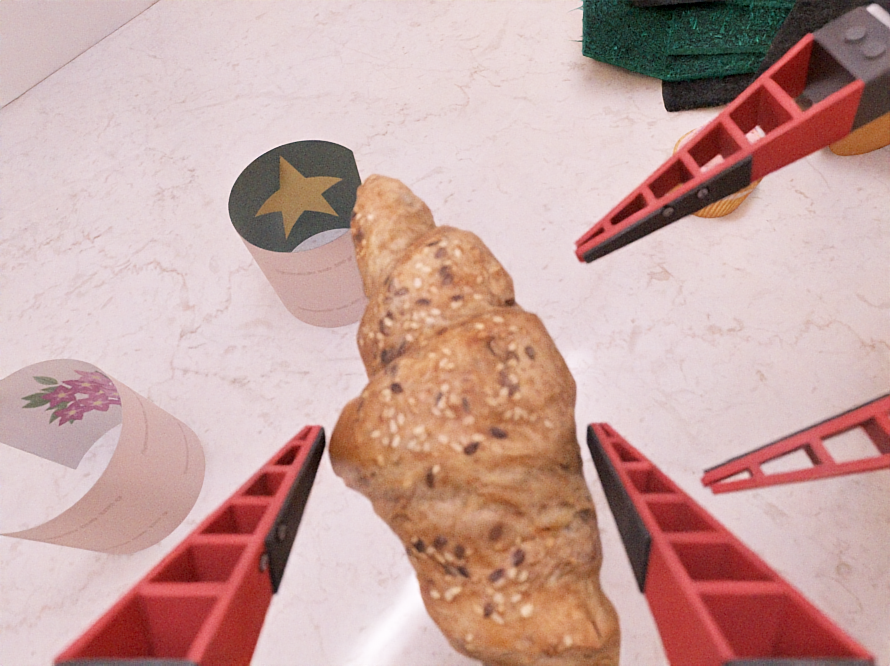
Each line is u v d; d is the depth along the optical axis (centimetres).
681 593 8.7
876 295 36.1
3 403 28.6
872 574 28.8
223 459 34.1
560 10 51.7
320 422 34.8
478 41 50.5
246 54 51.9
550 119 45.4
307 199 38.4
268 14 54.6
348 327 37.8
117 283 40.8
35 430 30.9
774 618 8.7
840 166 41.1
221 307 39.2
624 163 42.7
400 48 50.8
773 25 43.3
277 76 50.2
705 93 43.8
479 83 47.9
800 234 38.6
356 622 29.5
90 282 41.0
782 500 30.8
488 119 45.9
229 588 8.8
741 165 13.6
